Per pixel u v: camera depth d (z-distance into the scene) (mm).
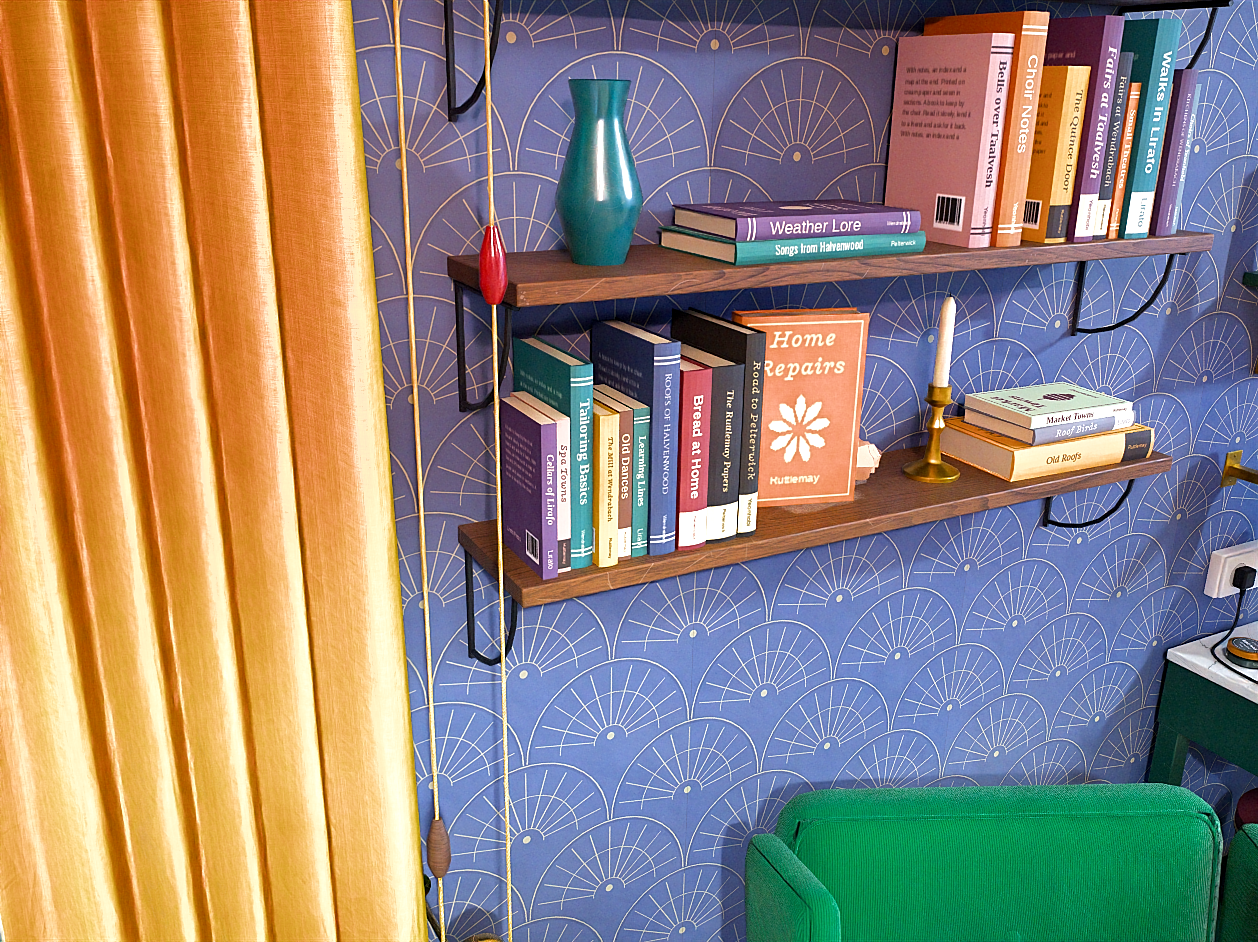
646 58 1307
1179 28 1422
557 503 1213
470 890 1553
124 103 859
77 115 792
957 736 1960
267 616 1028
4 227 801
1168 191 1511
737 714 1693
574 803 1594
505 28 1219
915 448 1690
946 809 1517
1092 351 1825
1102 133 1414
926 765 1944
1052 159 1411
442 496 1352
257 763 1130
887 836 1499
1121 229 1495
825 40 1413
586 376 1184
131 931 1079
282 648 1016
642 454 1248
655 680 1597
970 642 1901
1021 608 1938
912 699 1874
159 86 807
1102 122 1408
